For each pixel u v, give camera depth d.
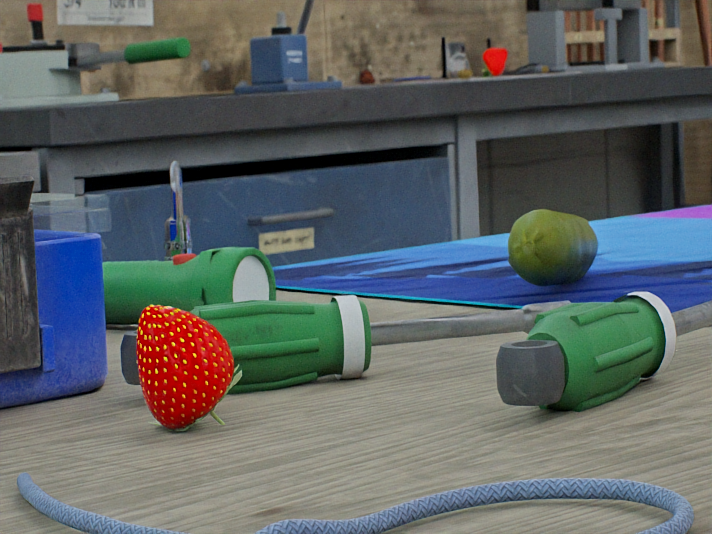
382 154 3.050
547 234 0.906
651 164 4.225
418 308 0.953
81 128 2.413
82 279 0.731
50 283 0.722
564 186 4.083
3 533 0.507
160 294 0.906
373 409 0.665
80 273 0.730
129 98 3.261
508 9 3.913
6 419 0.691
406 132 2.857
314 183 2.727
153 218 2.531
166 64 3.313
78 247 0.729
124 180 3.152
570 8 3.367
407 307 0.960
